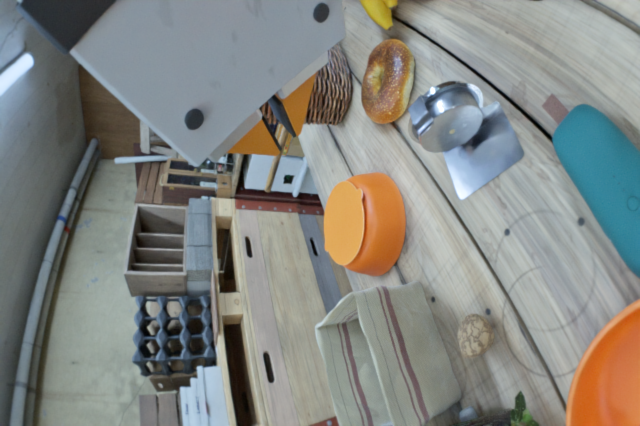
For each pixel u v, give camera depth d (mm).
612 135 102
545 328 158
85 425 947
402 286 264
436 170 267
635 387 88
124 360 1307
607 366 107
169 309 1307
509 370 178
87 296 1400
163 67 55
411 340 228
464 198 235
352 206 310
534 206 175
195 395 847
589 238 136
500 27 195
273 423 856
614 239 103
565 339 143
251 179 1500
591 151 112
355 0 418
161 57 52
